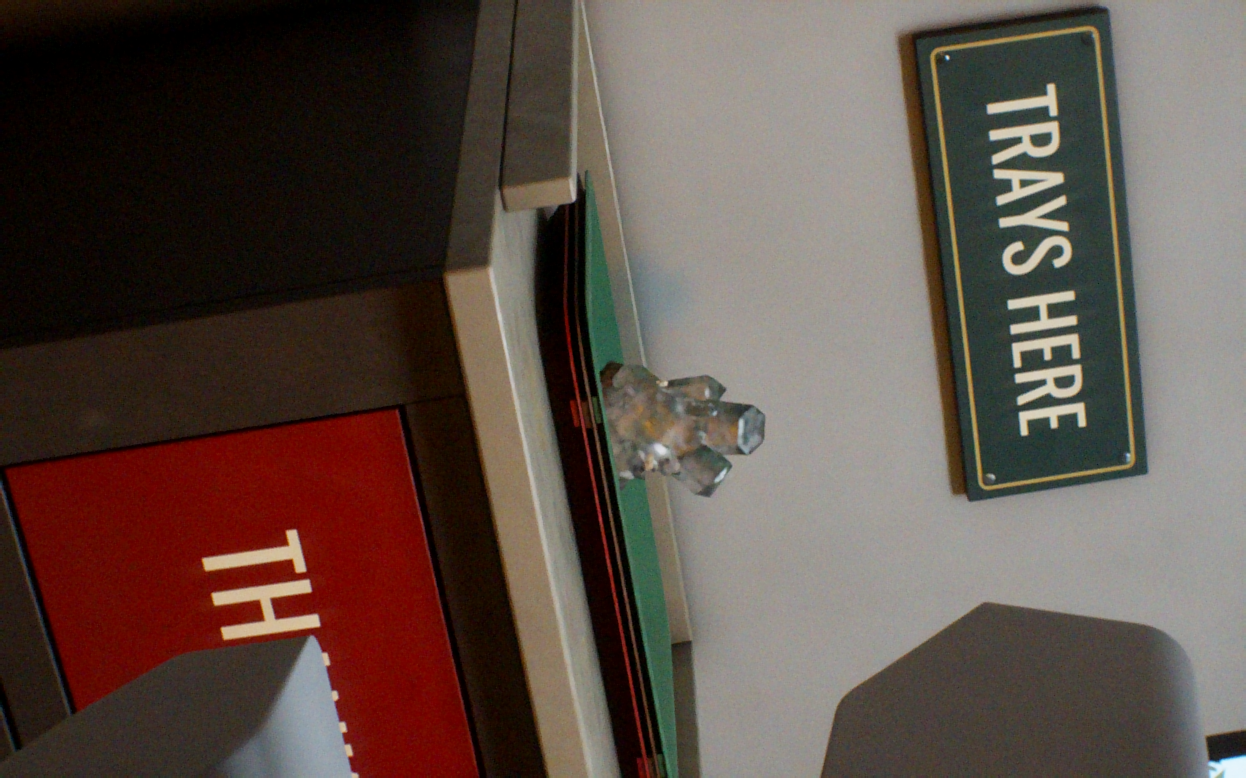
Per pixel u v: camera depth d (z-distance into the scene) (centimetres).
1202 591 227.2
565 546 165.3
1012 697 17.6
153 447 152.7
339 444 152.8
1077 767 16.2
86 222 166.5
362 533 155.4
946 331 215.8
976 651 18.5
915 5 203.4
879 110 207.2
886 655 229.5
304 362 150.1
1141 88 206.6
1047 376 216.1
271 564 156.3
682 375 217.3
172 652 158.9
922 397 218.4
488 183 157.0
